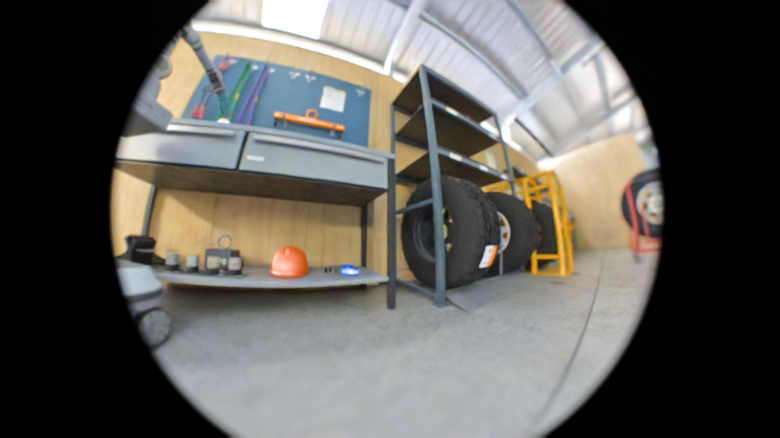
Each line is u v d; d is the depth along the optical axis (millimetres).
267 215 1076
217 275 580
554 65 2018
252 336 462
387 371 375
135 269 251
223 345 370
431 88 1473
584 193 2847
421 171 1462
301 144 744
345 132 1450
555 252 1302
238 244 955
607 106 2648
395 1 1481
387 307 851
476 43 1993
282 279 700
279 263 777
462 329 585
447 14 1631
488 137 1593
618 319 351
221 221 924
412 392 297
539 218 1465
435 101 1181
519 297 844
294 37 1578
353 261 1302
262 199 1076
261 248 1022
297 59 1354
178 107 821
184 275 493
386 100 1767
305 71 1361
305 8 1412
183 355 266
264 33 1431
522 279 1168
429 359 420
